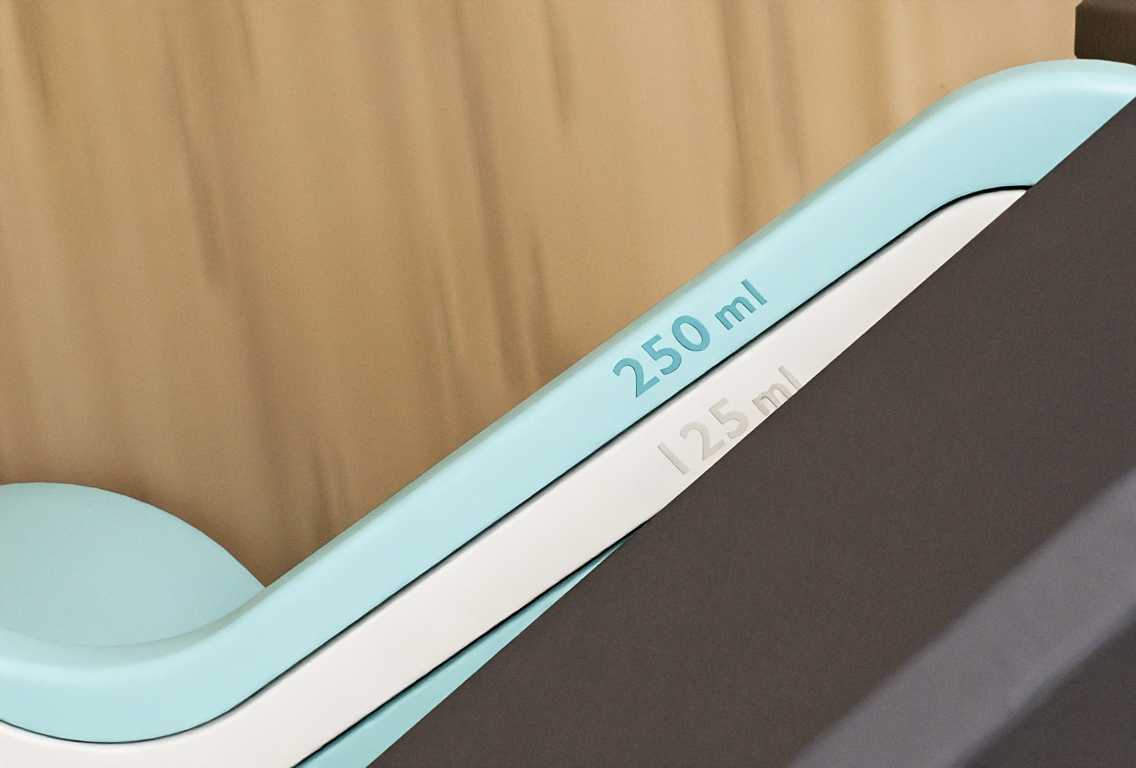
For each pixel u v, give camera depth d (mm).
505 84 199
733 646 95
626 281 203
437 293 205
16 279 209
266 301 207
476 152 201
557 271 203
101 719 160
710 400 149
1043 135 143
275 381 208
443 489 153
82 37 203
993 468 92
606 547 153
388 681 157
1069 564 86
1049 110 142
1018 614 86
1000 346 98
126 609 190
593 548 153
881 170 145
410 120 201
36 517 200
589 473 151
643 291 203
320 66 201
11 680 160
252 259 206
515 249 203
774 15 196
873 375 103
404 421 208
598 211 201
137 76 203
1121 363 91
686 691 95
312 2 200
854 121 197
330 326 207
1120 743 81
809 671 90
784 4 195
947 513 92
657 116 199
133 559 198
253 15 200
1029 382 95
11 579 185
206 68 202
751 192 199
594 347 204
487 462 152
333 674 157
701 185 200
